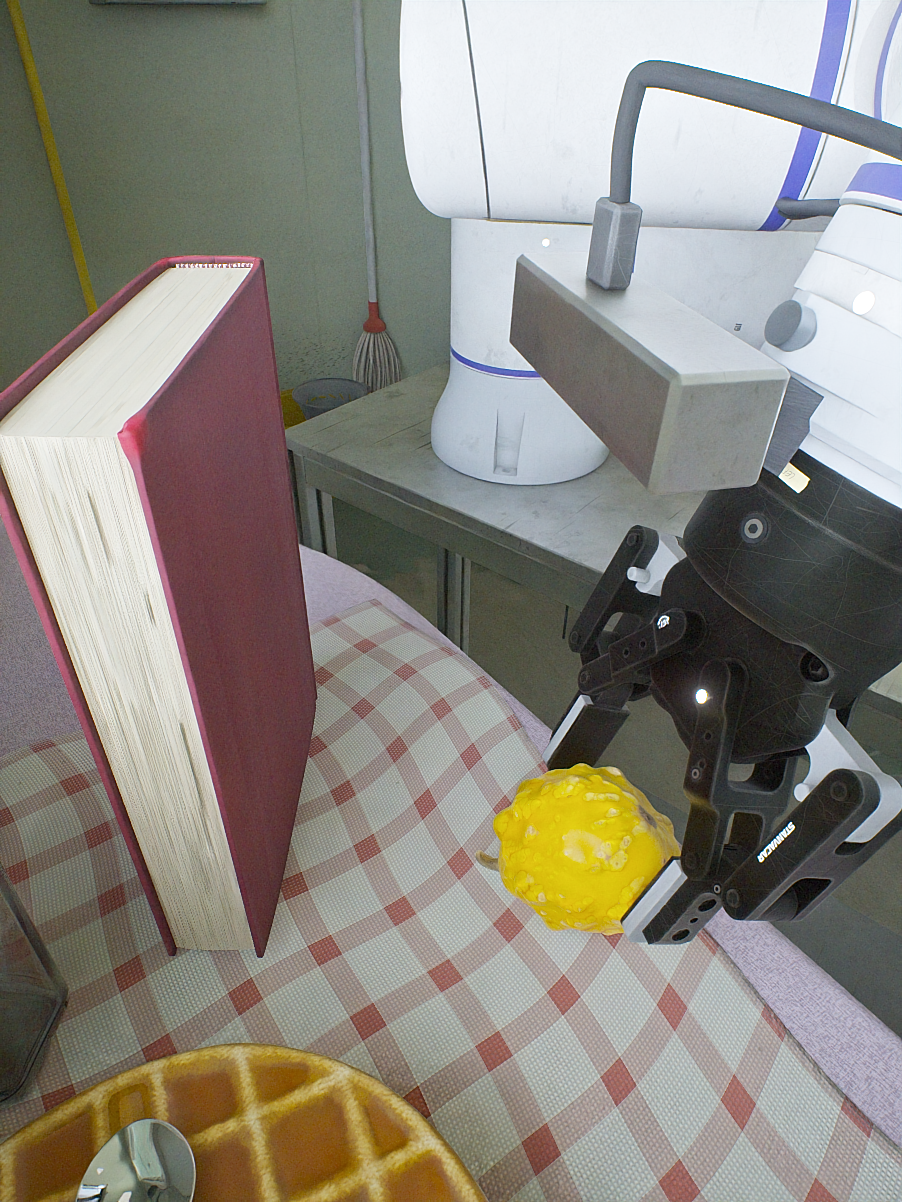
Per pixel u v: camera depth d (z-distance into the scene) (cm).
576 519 76.7
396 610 48.9
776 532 21.5
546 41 25.4
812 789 21.9
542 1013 29.4
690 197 28.4
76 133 179.8
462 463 83.0
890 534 20.1
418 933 31.9
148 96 184.3
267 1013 29.3
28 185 179.4
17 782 37.7
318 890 33.4
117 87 180.0
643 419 15.6
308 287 229.8
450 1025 29.0
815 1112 26.8
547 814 29.0
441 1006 29.6
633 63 25.3
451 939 31.7
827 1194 25.0
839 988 30.5
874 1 23.8
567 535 74.3
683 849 25.3
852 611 21.1
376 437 90.8
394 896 33.2
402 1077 27.6
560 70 25.6
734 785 25.1
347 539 217.8
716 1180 25.2
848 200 20.6
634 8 24.8
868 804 20.5
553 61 25.6
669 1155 25.8
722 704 24.0
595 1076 27.7
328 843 35.2
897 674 59.2
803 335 19.1
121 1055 28.1
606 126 26.5
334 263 230.7
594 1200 24.8
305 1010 29.4
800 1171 25.5
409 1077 27.6
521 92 26.1
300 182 213.8
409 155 28.7
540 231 69.2
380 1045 28.4
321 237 224.7
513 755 39.4
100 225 191.5
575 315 18.0
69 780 37.8
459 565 126.5
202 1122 22.9
